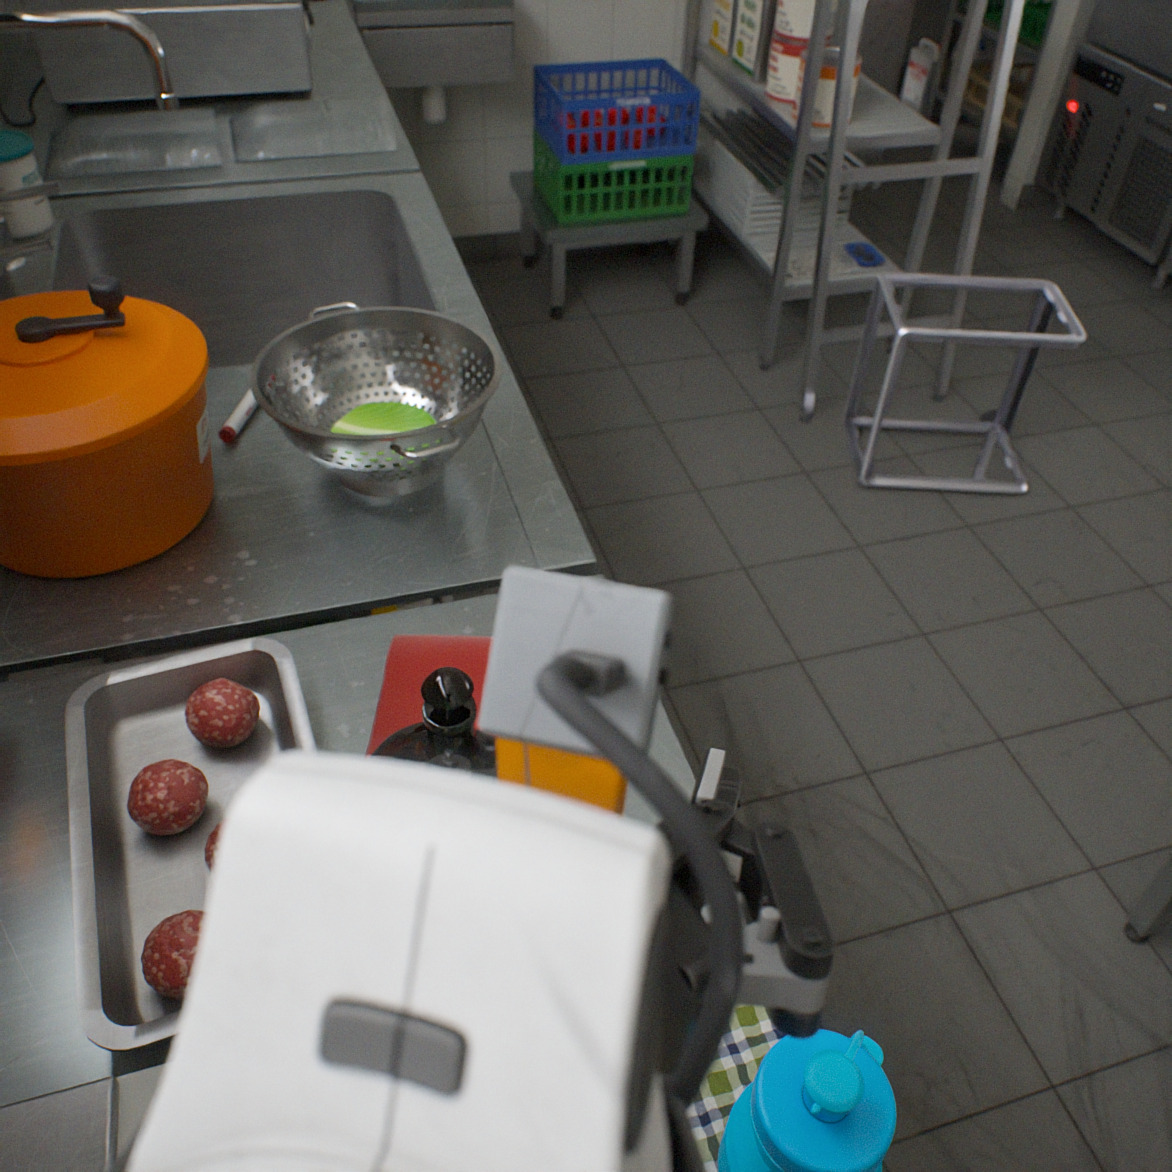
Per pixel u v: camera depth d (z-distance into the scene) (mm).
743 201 3080
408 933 143
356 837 145
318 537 1049
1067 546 2514
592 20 3079
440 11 2614
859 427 2823
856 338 2758
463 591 1015
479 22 2682
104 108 1885
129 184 1650
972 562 2455
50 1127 589
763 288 3427
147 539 989
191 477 1003
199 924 689
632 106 2858
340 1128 144
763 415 2875
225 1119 148
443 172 3237
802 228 3182
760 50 2849
